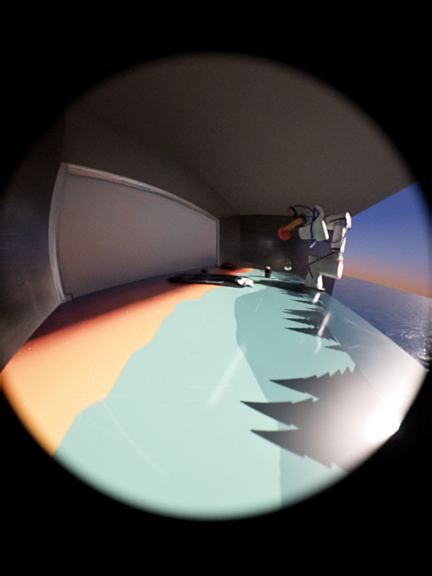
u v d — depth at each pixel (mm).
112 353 97
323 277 1604
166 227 790
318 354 88
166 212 739
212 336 188
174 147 412
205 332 200
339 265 255
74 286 234
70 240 174
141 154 308
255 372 101
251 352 140
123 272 540
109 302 275
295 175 559
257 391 72
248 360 125
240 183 1109
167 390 74
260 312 271
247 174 860
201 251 1317
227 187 1274
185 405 59
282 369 93
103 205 280
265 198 1402
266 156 460
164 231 784
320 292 396
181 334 189
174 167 638
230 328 212
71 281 216
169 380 89
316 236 320
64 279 176
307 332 150
